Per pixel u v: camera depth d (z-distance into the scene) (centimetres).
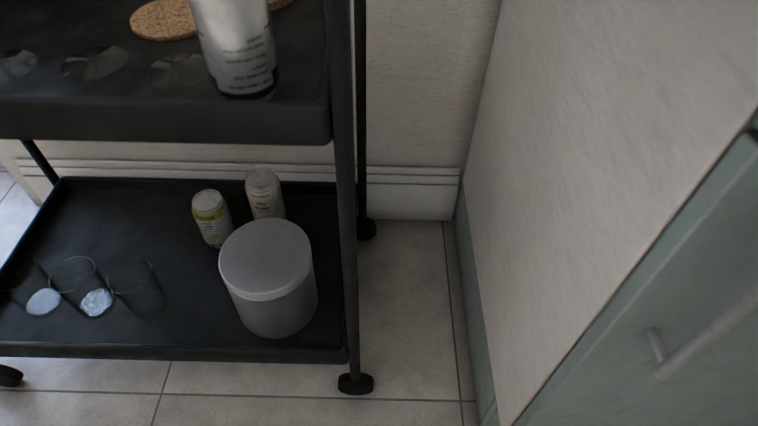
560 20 50.7
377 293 103.7
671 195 31.1
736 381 48.9
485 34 81.8
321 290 86.3
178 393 88.6
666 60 31.9
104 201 100.2
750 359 44.7
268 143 41.2
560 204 49.6
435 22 80.3
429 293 103.9
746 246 30.3
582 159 44.6
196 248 92.3
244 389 89.3
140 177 108.9
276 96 44.6
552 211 51.8
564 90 49.2
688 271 32.6
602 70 41.0
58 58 48.5
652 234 33.1
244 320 78.1
